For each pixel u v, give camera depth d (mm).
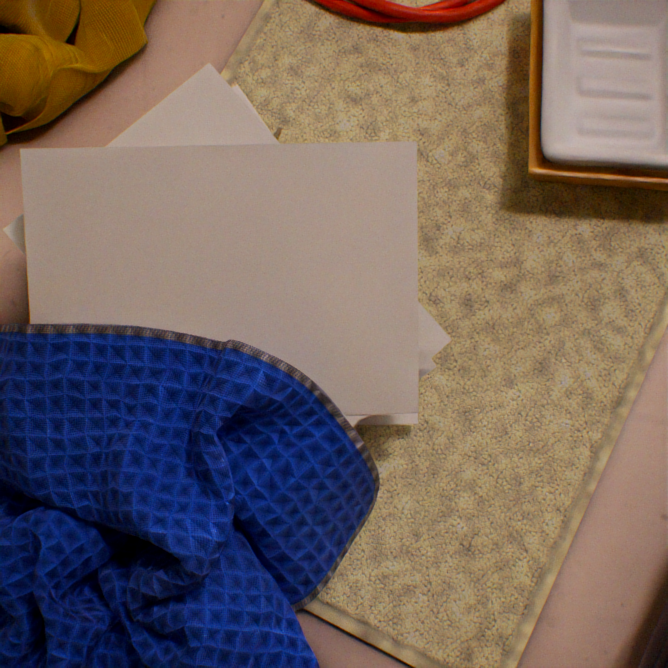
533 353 600
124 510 505
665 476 584
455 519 574
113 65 637
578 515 574
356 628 558
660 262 615
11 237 535
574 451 584
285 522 532
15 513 564
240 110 550
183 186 514
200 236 518
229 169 515
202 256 520
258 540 534
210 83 550
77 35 636
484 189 628
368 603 561
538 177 603
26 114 626
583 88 619
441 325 604
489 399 592
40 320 518
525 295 609
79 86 630
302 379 516
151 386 521
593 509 579
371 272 527
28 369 517
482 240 619
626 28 632
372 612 560
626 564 571
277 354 529
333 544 553
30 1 636
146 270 518
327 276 526
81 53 632
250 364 503
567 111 615
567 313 606
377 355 533
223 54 658
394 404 537
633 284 611
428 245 618
